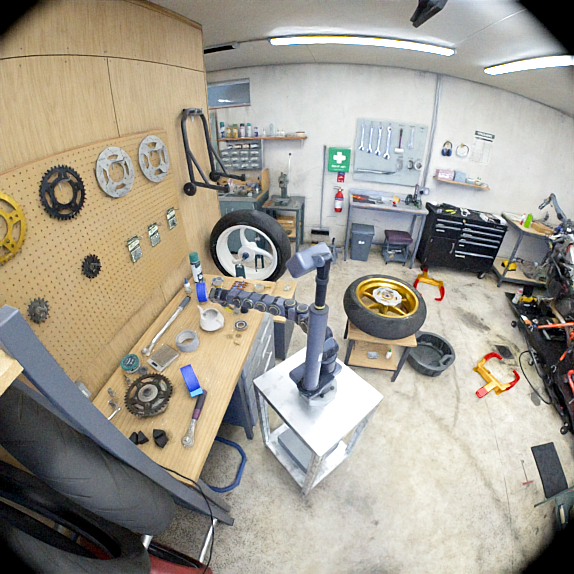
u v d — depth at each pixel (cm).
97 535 53.5
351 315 173.9
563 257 170.2
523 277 286.7
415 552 98.3
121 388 103.0
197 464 78.8
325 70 257.1
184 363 115.7
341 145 308.8
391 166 305.4
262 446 162.4
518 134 230.4
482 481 124.0
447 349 209.0
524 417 153.9
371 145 296.5
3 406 33.4
